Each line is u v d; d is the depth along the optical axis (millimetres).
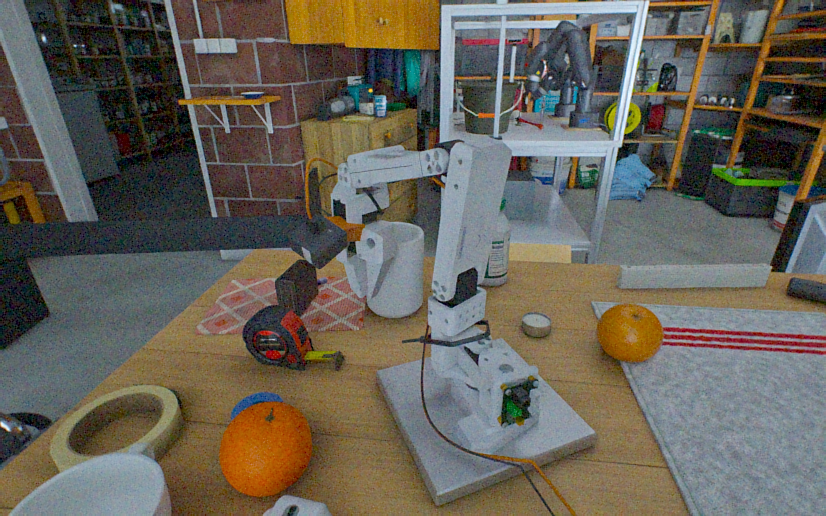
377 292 538
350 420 445
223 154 2362
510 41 2811
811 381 484
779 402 456
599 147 2036
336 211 473
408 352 546
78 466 318
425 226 3132
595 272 740
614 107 3745
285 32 2139
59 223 1692
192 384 496
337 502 363
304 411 457
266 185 2408
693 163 3604
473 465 375
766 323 588
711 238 2875
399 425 429
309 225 423
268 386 492
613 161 2057
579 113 2275
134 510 337
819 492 362
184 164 5040
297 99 2302
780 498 358
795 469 382
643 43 3869
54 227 1697
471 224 364
